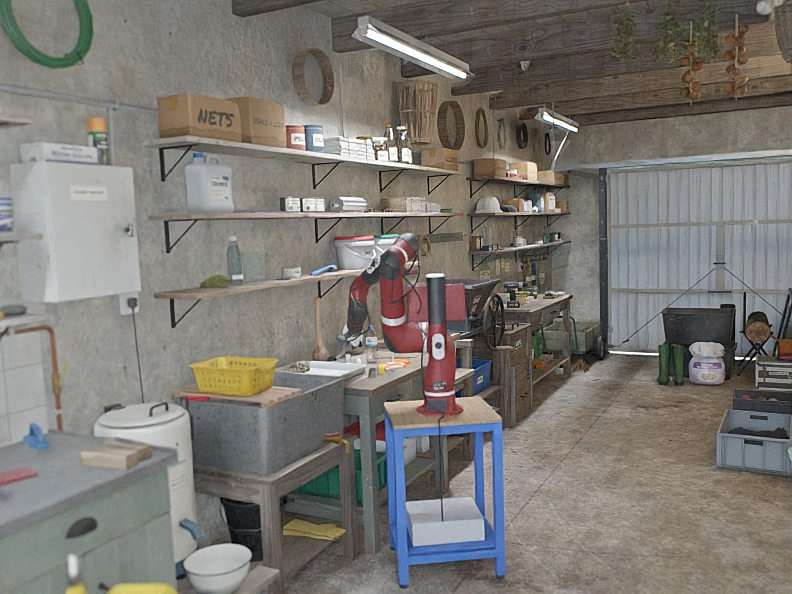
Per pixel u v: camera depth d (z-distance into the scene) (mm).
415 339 3149
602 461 4511
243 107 3114
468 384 4549
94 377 2680
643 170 7757
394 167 4371
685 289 7690
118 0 2753
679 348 6387
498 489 3025
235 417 2800
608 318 8103
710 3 3143
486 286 4899
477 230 6184
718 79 5520
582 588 2969
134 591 1617
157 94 2935
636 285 7950
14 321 2169
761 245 7347
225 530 3345
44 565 1859
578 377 6929
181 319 3005
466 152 5934
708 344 6474
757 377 6180
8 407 2369
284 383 3404
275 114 3264
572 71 5181
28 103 2426
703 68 5560
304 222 3878
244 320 3445
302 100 3825
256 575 2566
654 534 3448
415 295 3129
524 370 5648
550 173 7458
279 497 2839
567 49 4336
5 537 1763
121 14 2767
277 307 3675
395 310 3072
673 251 7752
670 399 5970
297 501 3537
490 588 2997
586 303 8185
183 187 3073
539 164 7820
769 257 7328
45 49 2479
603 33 4230
